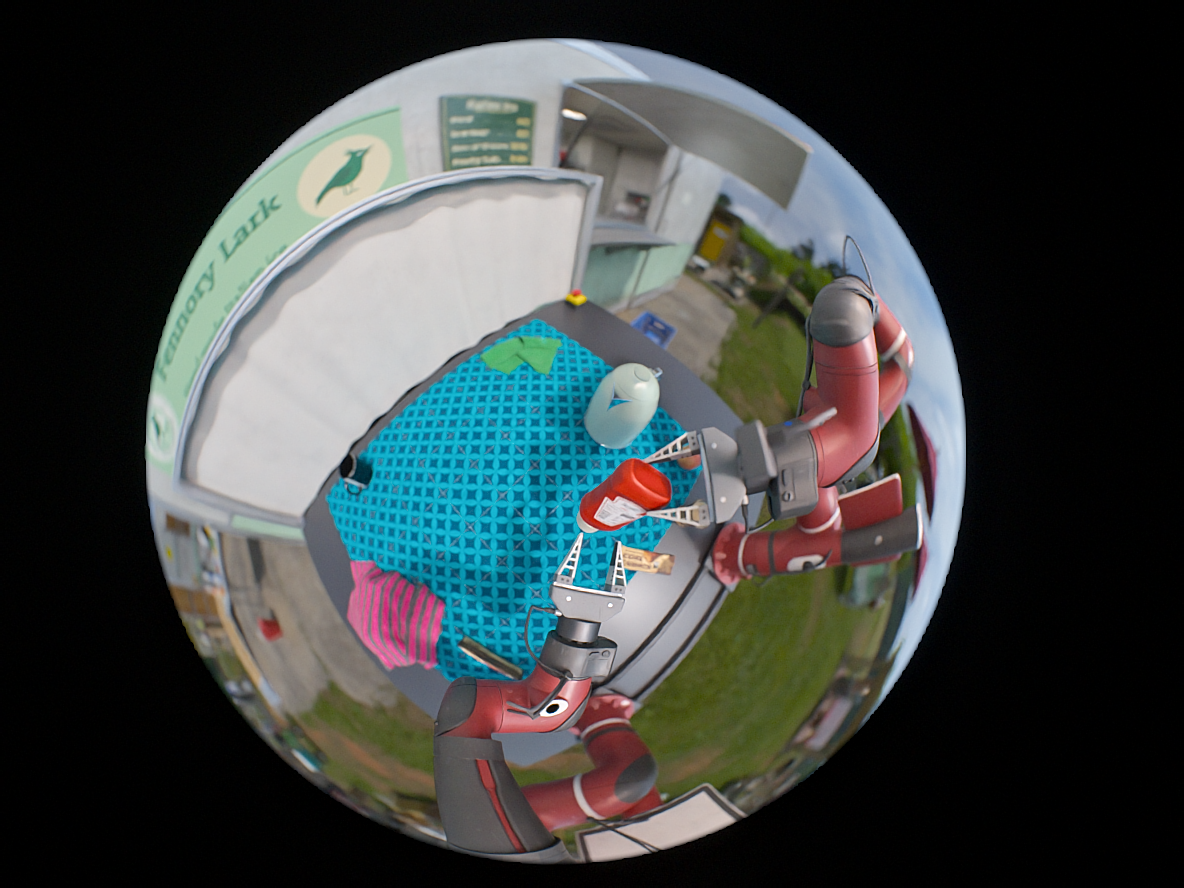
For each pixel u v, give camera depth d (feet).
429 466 1.802
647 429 2.126
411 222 0.745
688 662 2.766
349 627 1.037
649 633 1.395
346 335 1.050
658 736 1.691
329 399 1.234
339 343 1.028
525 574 1.559
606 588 0.893
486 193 0.874
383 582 1.195
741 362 6.664
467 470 1.825
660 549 1.701
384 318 1.243
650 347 2.629
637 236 2.892
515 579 1.536
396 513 1.608
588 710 0.941
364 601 1.006
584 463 1.938
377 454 1.782
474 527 1.658
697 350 6.323
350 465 1.538
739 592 3.450
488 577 1.519
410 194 0.514
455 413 2.015
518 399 2.123
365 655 2.140
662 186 2.044
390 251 0.825
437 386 2.119
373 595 1.069
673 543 1.725
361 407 1.669
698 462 1.795
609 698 1.024
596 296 5.005
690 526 1.792
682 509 0.701
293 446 1.019
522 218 1.326
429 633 1.075
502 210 1.141
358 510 1.549
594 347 2.497
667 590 1.558
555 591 0.800
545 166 1.171
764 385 6.304
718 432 0.641
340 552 1.348
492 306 2.126
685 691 2.402
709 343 6.684
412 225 0.775
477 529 1.655
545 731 0.376
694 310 7.672
